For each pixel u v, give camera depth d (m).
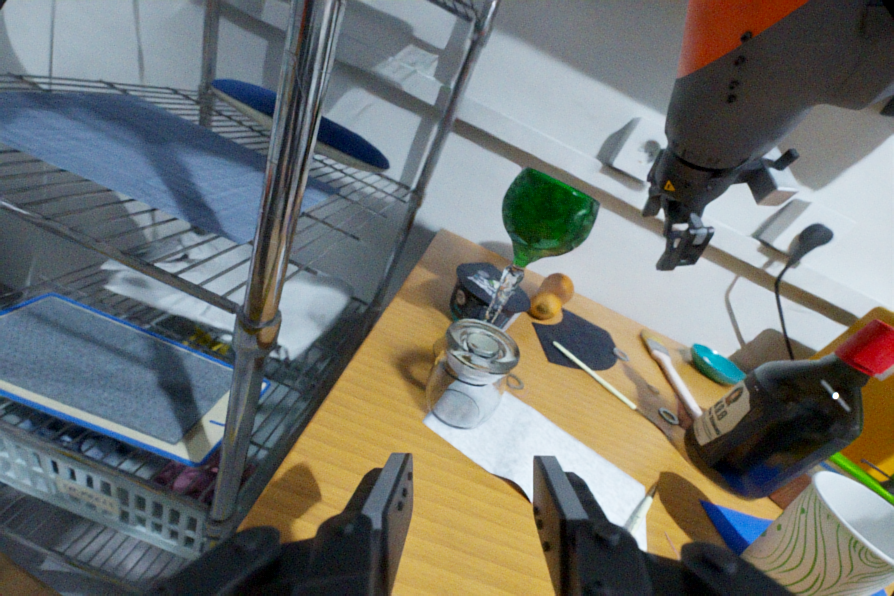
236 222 0.340
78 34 0.719
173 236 0.290
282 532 0.209
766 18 0.228
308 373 0.957
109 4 0.686
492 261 0.717
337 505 0.233
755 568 0.067
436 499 0.264
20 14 0.719
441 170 0.719
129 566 0.752
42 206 0.790
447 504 0.264
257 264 0.227
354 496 0.101
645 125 0.590
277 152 0.192
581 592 0.056
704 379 0.670
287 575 0.073
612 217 0.705
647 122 0.588
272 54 0.676
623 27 0.574
